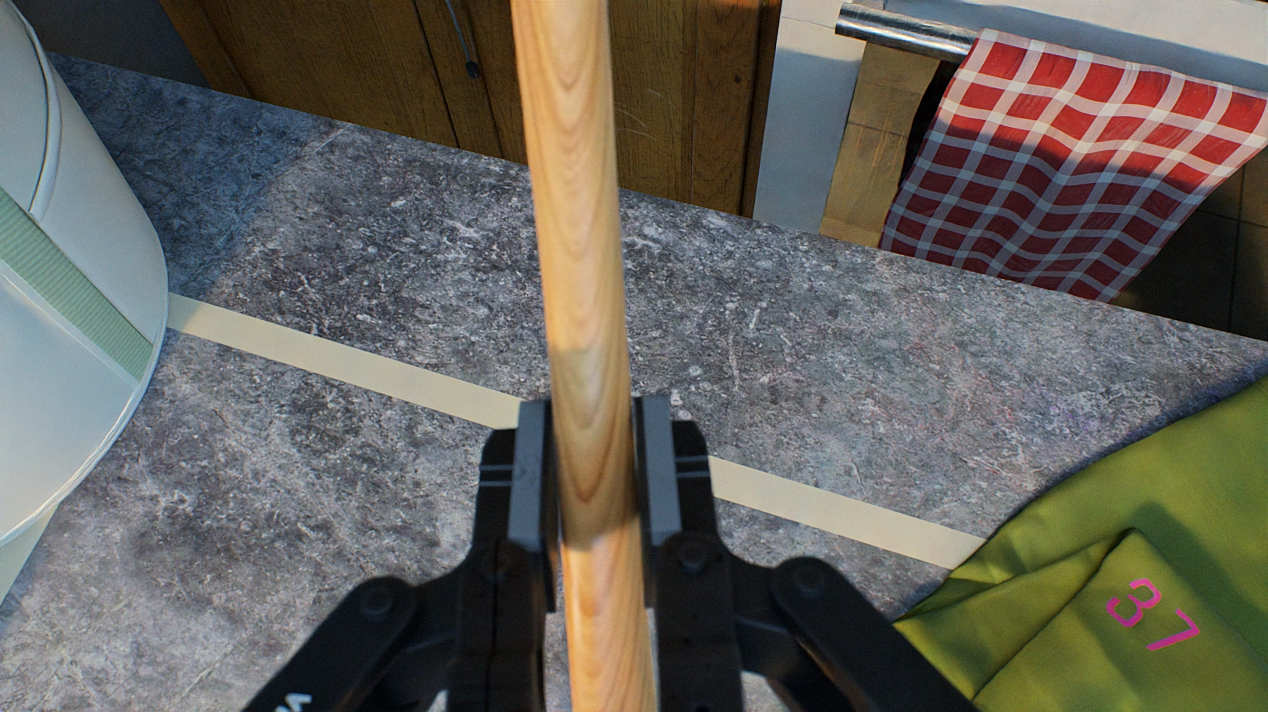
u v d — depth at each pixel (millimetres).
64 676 475
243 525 507
